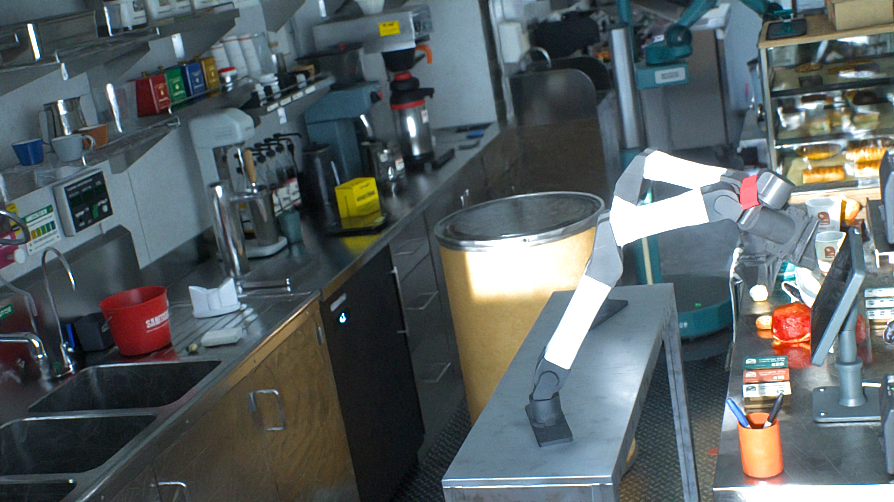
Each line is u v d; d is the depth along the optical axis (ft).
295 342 10.845
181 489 8.827
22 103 10.508
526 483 7.282
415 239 14.218
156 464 8.540
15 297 10.011
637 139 15.310
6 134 10.270
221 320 11.019
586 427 7.821
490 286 12.290
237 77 12.861
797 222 7.436
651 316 9.643
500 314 12.346
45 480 8.041
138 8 11.298
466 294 12.533
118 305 10.692
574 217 12.459
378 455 12.605
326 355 11.463
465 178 16.342
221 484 9.384
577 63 20.193
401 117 16.333
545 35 20.459
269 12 15.148
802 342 8.033
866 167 11.015
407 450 13.427
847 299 6.377
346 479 11.669
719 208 7.255
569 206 12.948
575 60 20.186
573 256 12.253
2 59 9.739
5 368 9.820
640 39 24.060
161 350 10.448
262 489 10.018
